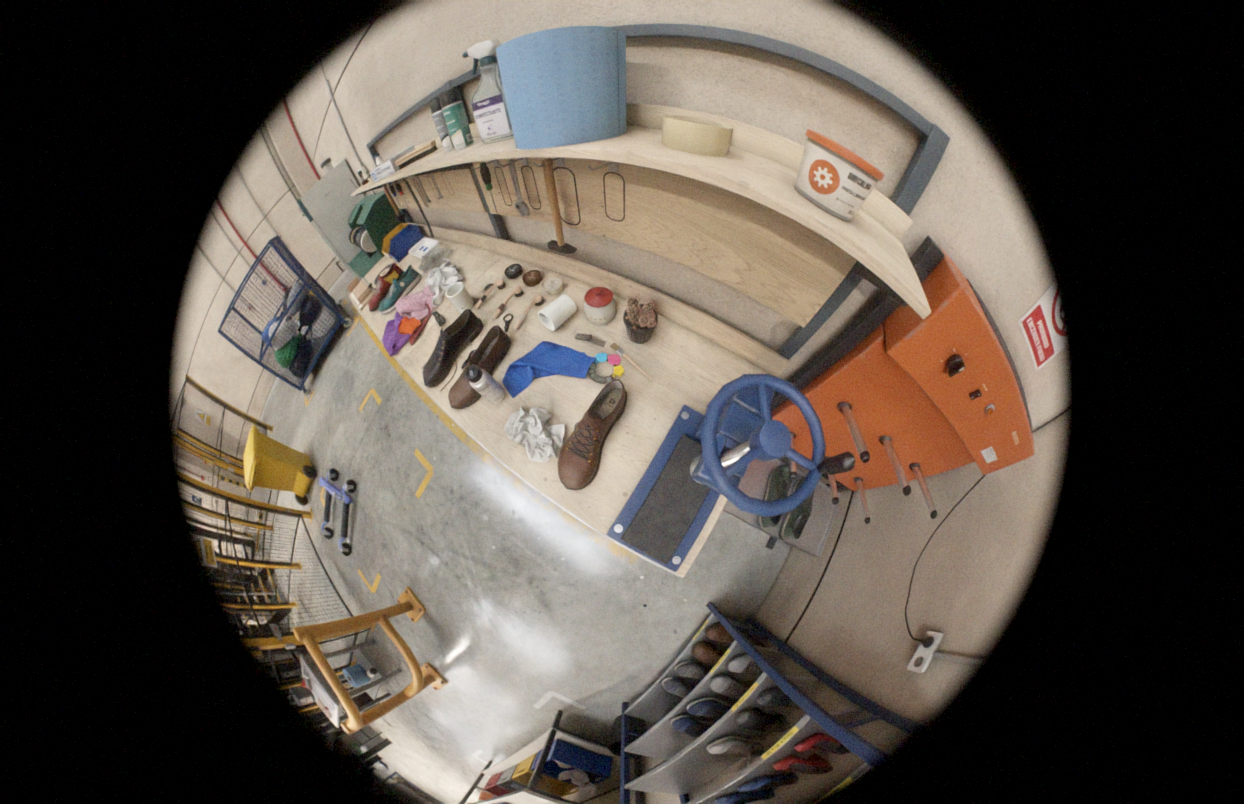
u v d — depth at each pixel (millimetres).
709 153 233
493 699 817
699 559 1297
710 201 415
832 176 149
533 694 885
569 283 891
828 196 173
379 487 1421
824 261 368
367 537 1247
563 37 86
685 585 1238
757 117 230
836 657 408
